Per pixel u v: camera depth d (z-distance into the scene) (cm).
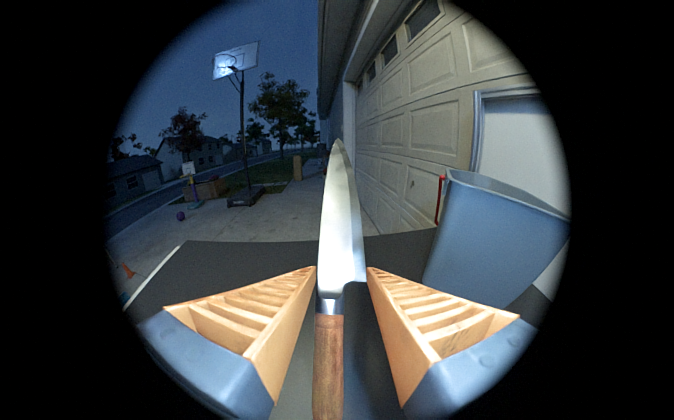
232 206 270.9
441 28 29.4
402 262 37.9
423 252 40.8
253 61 166.5
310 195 326.6
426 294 5.6
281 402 8.6
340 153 19.1
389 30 71.0
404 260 38.6
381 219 177.0
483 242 16.9
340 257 11.5
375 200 194.5
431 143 77.1
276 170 699.6
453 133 57.0
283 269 36.3
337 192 15.2
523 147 19.6
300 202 288.8
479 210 16.3
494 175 34.3
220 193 337.8
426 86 65.2
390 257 40.3
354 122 254.2
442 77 49.3
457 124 52.5
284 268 36.7
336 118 369.4
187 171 247.0
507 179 28.6
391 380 11.9
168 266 27.7
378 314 6.4
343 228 12.9
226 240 165.2
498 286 15.5
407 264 37.0
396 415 6.4
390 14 50.0
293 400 9.2
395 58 83.7
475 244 18.2
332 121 489.9
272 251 42.9
